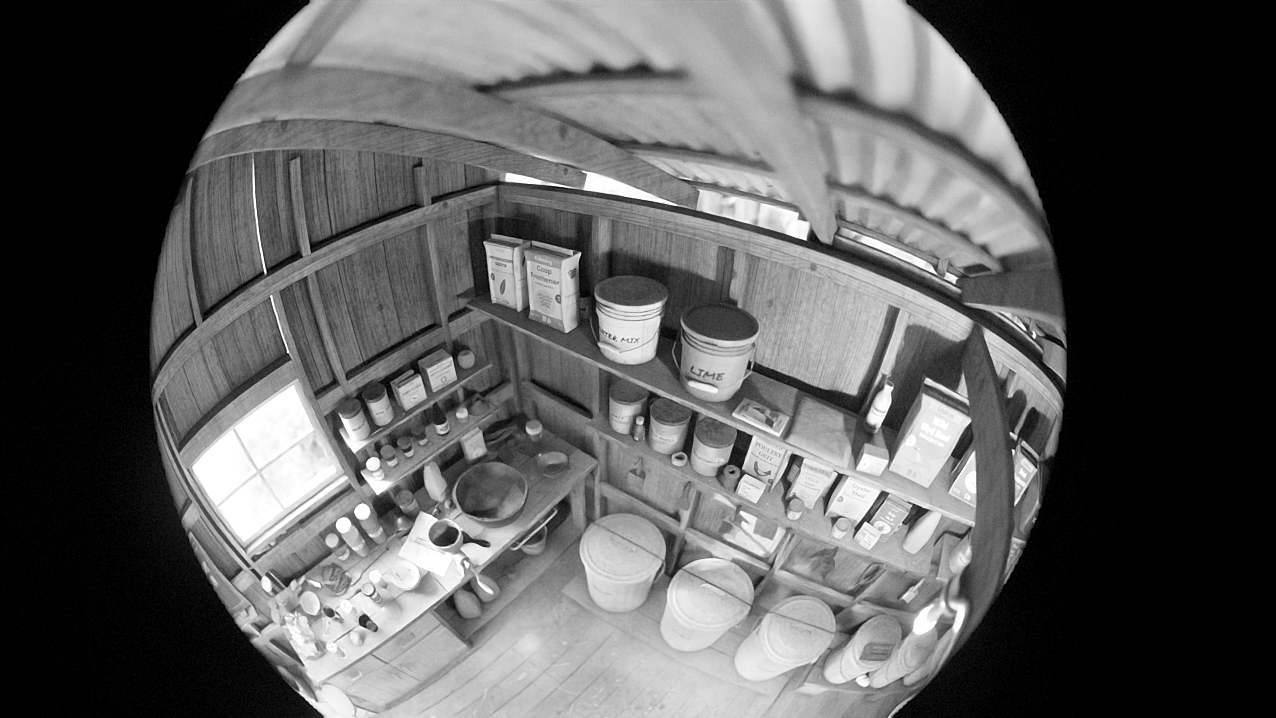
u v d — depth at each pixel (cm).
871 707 109.0
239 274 96.3
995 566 23.2
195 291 70.7
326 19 18.4
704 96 48.8
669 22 17.1
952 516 80.5
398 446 184.4
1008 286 47.4
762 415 121.3
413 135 105.3
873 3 11.9
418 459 178.7
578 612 228.5
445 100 58.7
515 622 218.3
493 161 136.7
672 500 224.3
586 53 48.3
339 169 121.0
